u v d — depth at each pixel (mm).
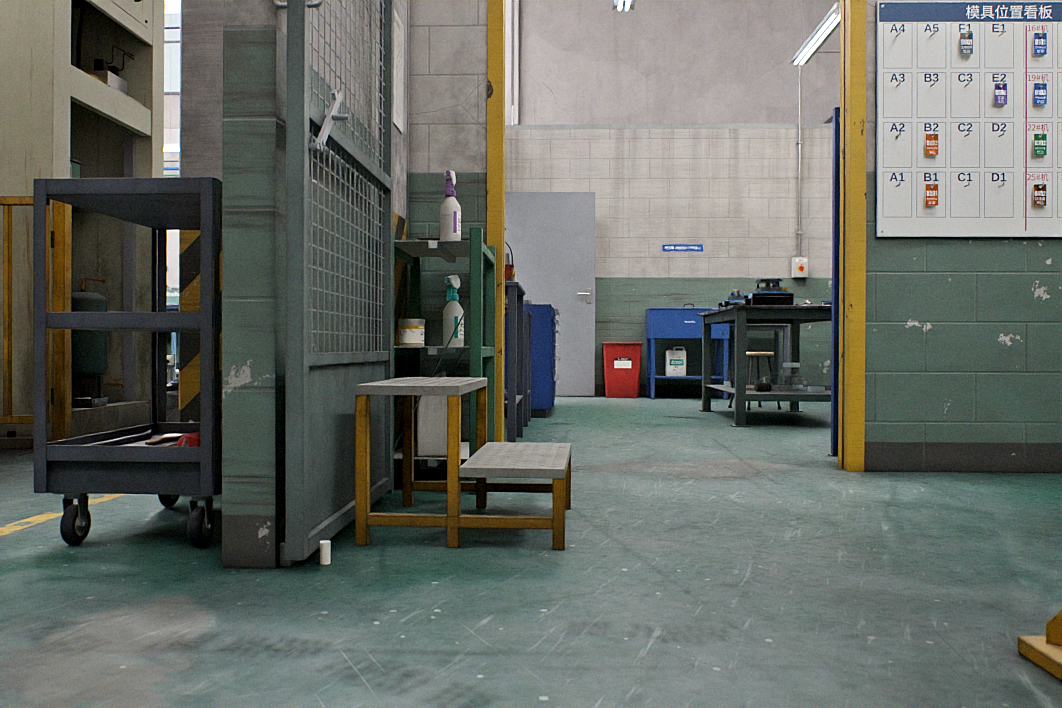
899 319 3398
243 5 1875
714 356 8589
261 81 1875
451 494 2094
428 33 3463
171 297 11634
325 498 2076
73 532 2070
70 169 4502
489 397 3386
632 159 8603
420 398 2871
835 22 6804
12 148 4130
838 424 3531
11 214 4028
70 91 4266
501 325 3458
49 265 4128
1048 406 3377
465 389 2192
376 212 2880
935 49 3366
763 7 13469
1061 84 3348
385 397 2757
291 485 1843
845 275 3462
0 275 4138
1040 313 3375
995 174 3361
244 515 1885
